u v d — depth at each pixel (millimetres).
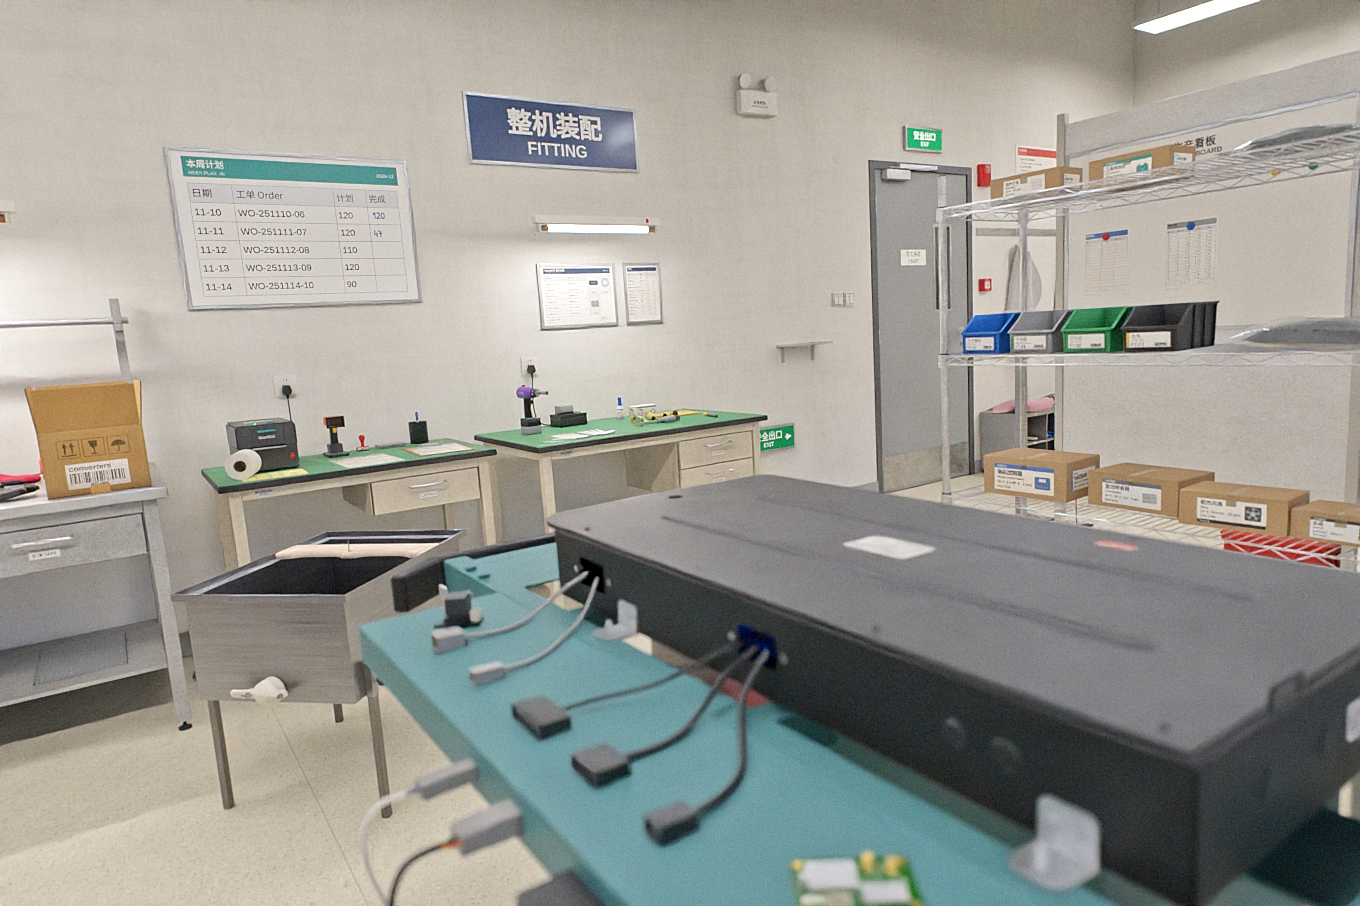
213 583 2246
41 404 2481
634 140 4378
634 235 4435
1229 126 3372
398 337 3805
